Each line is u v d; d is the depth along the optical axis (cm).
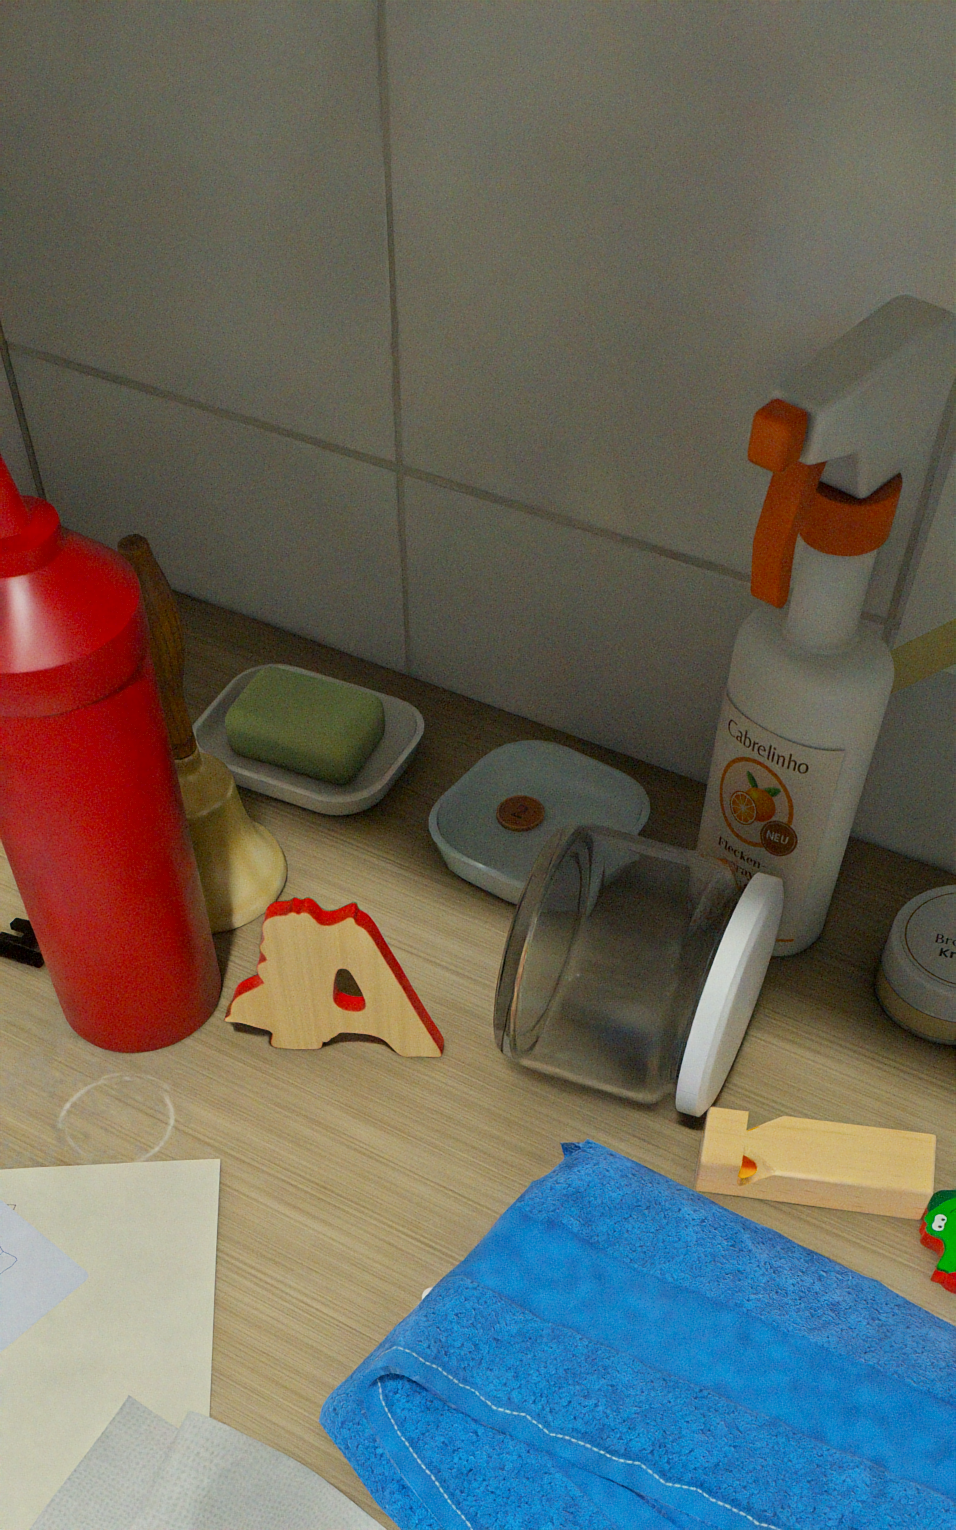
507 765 69.0
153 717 51.5
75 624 46.9
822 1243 57.1
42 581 46.4
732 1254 53.6
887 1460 49.2
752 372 54.0
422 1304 52.1
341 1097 61.9
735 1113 57.9
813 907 61.5
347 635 74.8
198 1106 62.2
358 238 58.2
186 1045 63.8
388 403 63.2
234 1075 62.8
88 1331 57.2
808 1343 51.5
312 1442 54.5
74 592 46.8
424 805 69.8
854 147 46.9
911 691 60.3
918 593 56.8
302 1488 50.3
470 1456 51.5
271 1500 49.3
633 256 53.1
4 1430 55.4
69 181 63.3
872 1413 50.0
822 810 56.7
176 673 58.1
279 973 59.2
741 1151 57.0
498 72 50.8
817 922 62.7
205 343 65.9
